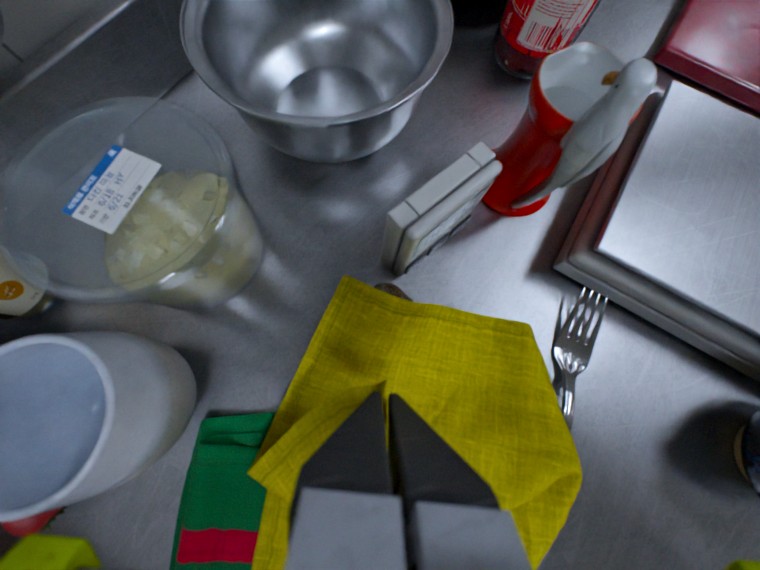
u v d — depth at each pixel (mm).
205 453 174
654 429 201
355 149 204
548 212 239
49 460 153
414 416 112
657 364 212
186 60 254
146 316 210
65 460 159
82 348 127
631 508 189
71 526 179
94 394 183
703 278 184
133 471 141
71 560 56
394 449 98
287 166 243
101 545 177
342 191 239
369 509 61
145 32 220
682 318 194
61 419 168
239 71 230
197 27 183
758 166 205
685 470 196
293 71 259
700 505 191
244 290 217
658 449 198
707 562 183
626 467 195
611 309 221
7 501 122
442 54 181
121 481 140
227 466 180
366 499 63
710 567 183
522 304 220
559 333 212
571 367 206
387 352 195
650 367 211
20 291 185
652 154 205
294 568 51
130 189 143
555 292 223
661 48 271
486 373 203
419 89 172
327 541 55
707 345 203
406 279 222
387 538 57
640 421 202
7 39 180
